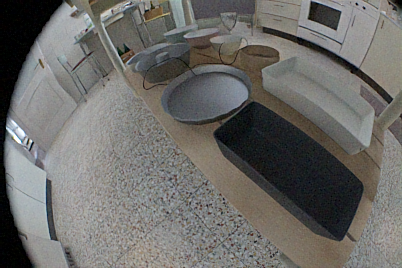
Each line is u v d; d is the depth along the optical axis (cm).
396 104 18.5
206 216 43.6
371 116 24.7
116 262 33.1
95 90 106.9
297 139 22.1
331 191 21.7
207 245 39.0
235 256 37.0
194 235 40.7
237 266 35.3
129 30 106.5
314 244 18.0
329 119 24.1
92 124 73.5
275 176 24.1
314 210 20.6
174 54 47.8
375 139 26.6
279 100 33.4
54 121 73.1
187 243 39.4
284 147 26.0
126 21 91.0
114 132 65.2
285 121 21.6
